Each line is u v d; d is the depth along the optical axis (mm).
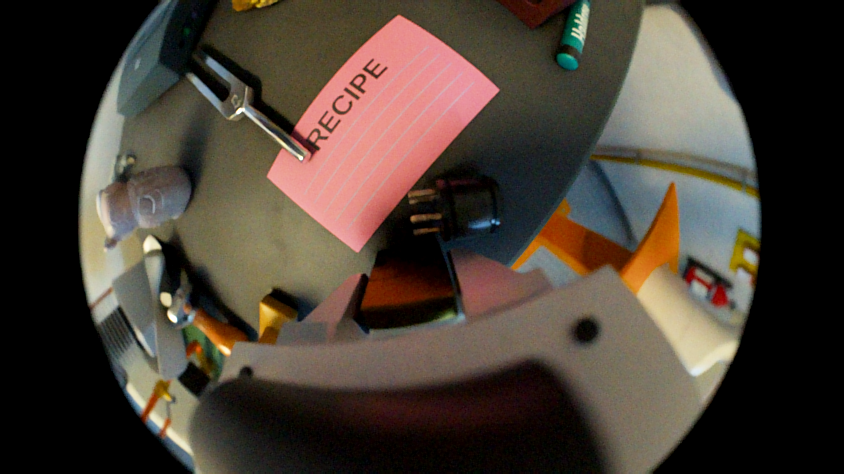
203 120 90
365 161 109
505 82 100
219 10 53
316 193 112
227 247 121
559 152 113
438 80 97
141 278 124
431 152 109
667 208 190
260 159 106
